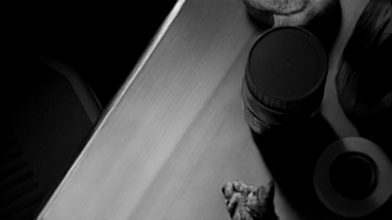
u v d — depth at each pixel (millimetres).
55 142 1194
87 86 1232
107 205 508
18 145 1197
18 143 1198
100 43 1525
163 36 544
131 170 514
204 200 504
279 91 416
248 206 468
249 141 513
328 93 519
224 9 545
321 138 510
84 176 516
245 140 514
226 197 489
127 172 514
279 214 497
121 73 1501
